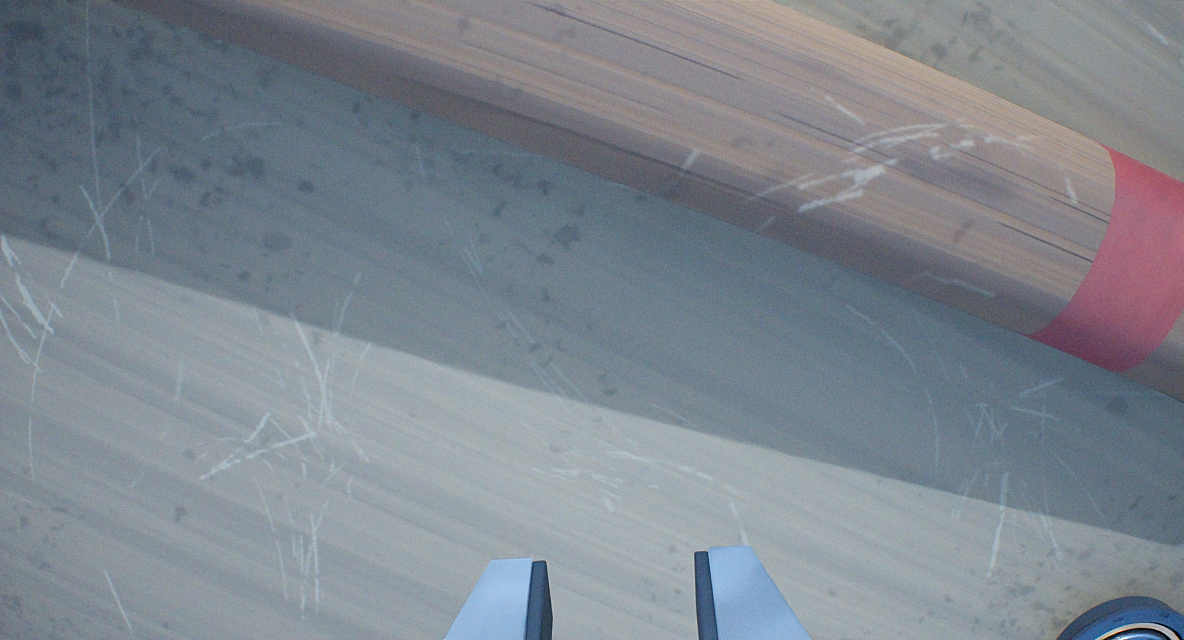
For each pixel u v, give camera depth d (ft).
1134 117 0.587
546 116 0.496
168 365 0.660
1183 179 0.600
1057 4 0.564
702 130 0.497
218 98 0.595
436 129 0.601
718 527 0.697
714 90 0.490
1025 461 0.675
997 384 0.655
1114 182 0.526
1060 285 0.534
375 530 0.703
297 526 0.704
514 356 0.653
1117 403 0.658
